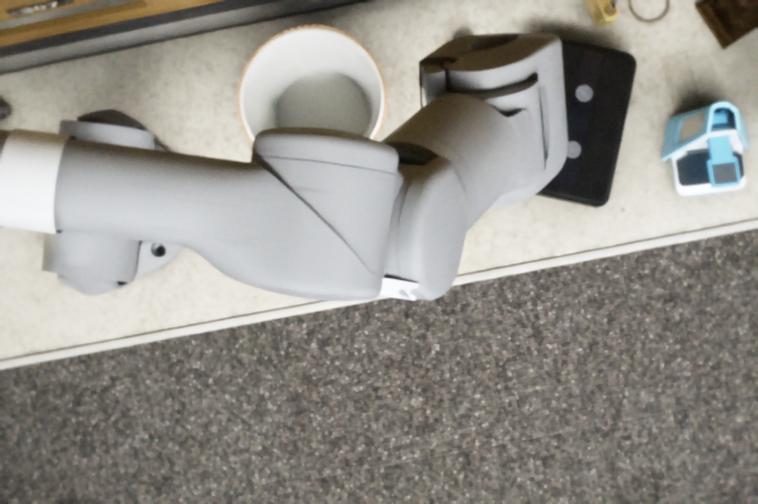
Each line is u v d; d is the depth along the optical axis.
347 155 0.615
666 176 1.092
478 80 0.800
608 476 1.788
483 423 1.792
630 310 1.789
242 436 1.799
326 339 1.798
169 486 1.801
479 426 1.792
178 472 1.801
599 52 1.063
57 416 1.805
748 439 1.784
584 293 1.791
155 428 1.802
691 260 1.788
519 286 1.793
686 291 1.788
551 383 1.791
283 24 1.100
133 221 0.612
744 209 1.090
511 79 0.807
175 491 1.801
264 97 1.049
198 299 1.100
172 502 1.801
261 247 0.615
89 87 1.103
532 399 1.791
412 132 0.738
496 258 1.095
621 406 1.788
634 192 1.093
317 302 1.098
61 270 0.967
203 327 1.099
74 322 1.102
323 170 0.613
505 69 0.802
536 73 0.822
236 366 1.800
